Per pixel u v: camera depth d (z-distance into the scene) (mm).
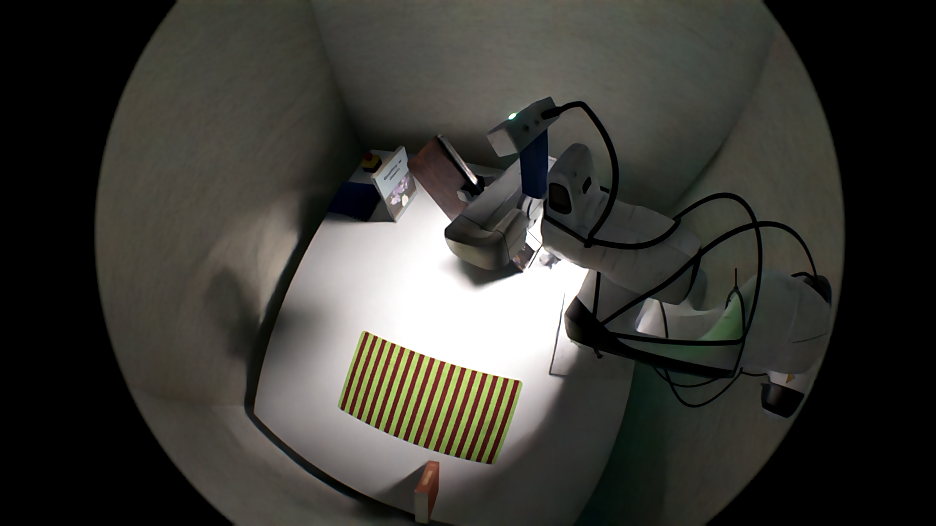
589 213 201
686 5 179
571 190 184
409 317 674
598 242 185
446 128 992
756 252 308
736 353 90
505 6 460
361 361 596
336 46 657
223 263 506
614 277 197
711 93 372
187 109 210
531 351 616
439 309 687
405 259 769
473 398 550
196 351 317
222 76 287
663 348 167
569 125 792
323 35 599
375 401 535
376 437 474
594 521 274
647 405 604
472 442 477
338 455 416
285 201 795
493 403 540
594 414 494
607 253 193
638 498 244
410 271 748
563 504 315
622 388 524
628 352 197
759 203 302
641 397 673
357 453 433
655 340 160
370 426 490
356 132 1140
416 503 248
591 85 614
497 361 606
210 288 440
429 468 394
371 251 785
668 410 467
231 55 273
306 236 976
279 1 296
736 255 408
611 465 546
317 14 494
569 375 563
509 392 556
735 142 401
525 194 257
